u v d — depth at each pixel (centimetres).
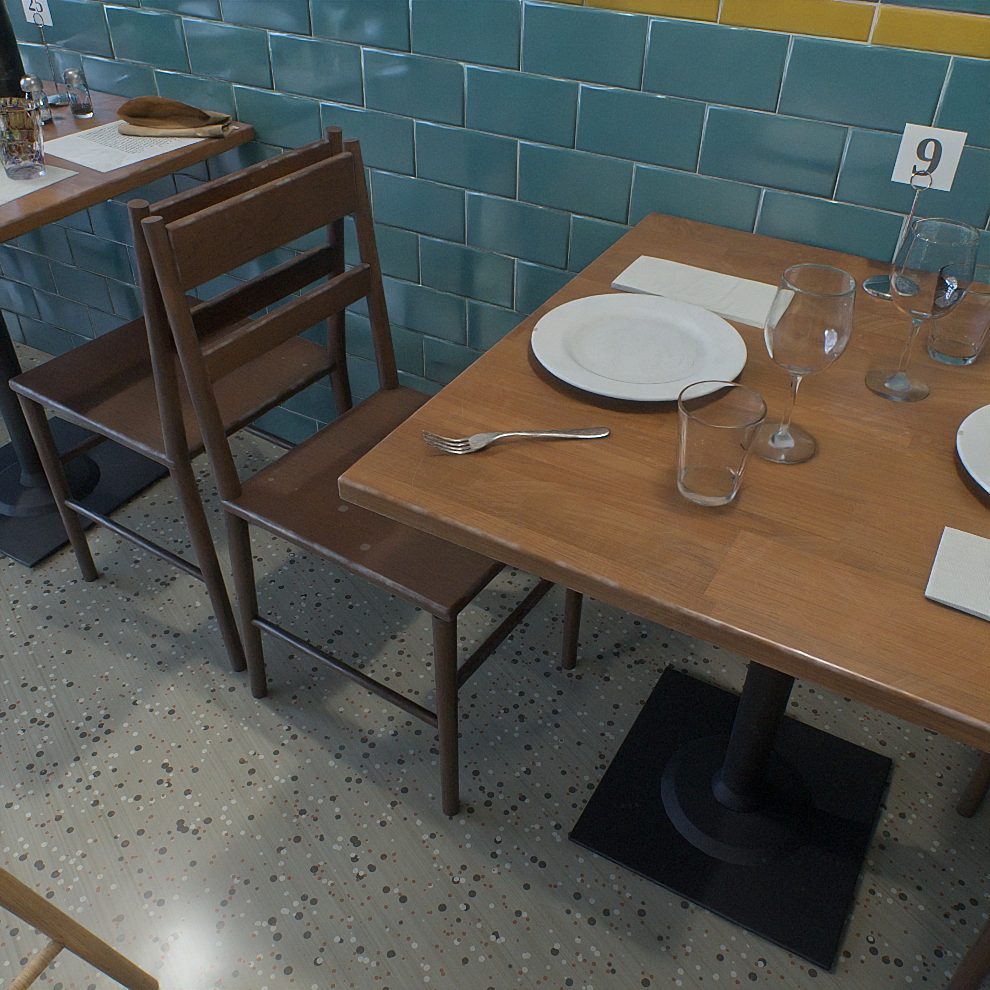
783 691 131.1
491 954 132.1
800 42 125.5
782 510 90.2
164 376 134.4
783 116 131.7
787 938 133.2
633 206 149.8
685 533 87.4
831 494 92.2
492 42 146.9
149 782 153.2
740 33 128.6
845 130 128.5
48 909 108.8
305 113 172.0
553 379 108.3
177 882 139.9
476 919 136.0
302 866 142.1
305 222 135.2
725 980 129.8
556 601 186.8
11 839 145.0
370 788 152.9
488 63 149.1
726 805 147.1
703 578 82.7
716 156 139.1
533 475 94.0
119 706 165.2
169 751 157.9
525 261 165.7
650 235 140.6
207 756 157.3
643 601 81.3
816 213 136.3
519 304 171.0
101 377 162.5
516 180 158.1
